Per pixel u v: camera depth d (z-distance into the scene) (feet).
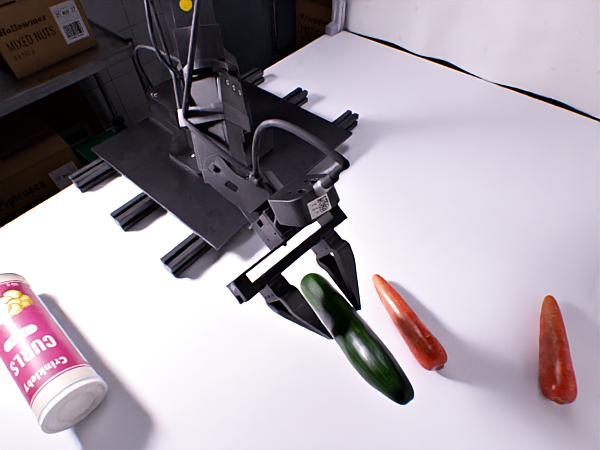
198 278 1.887
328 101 2.854
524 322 1.716
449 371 1.583
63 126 5.859
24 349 1.421
